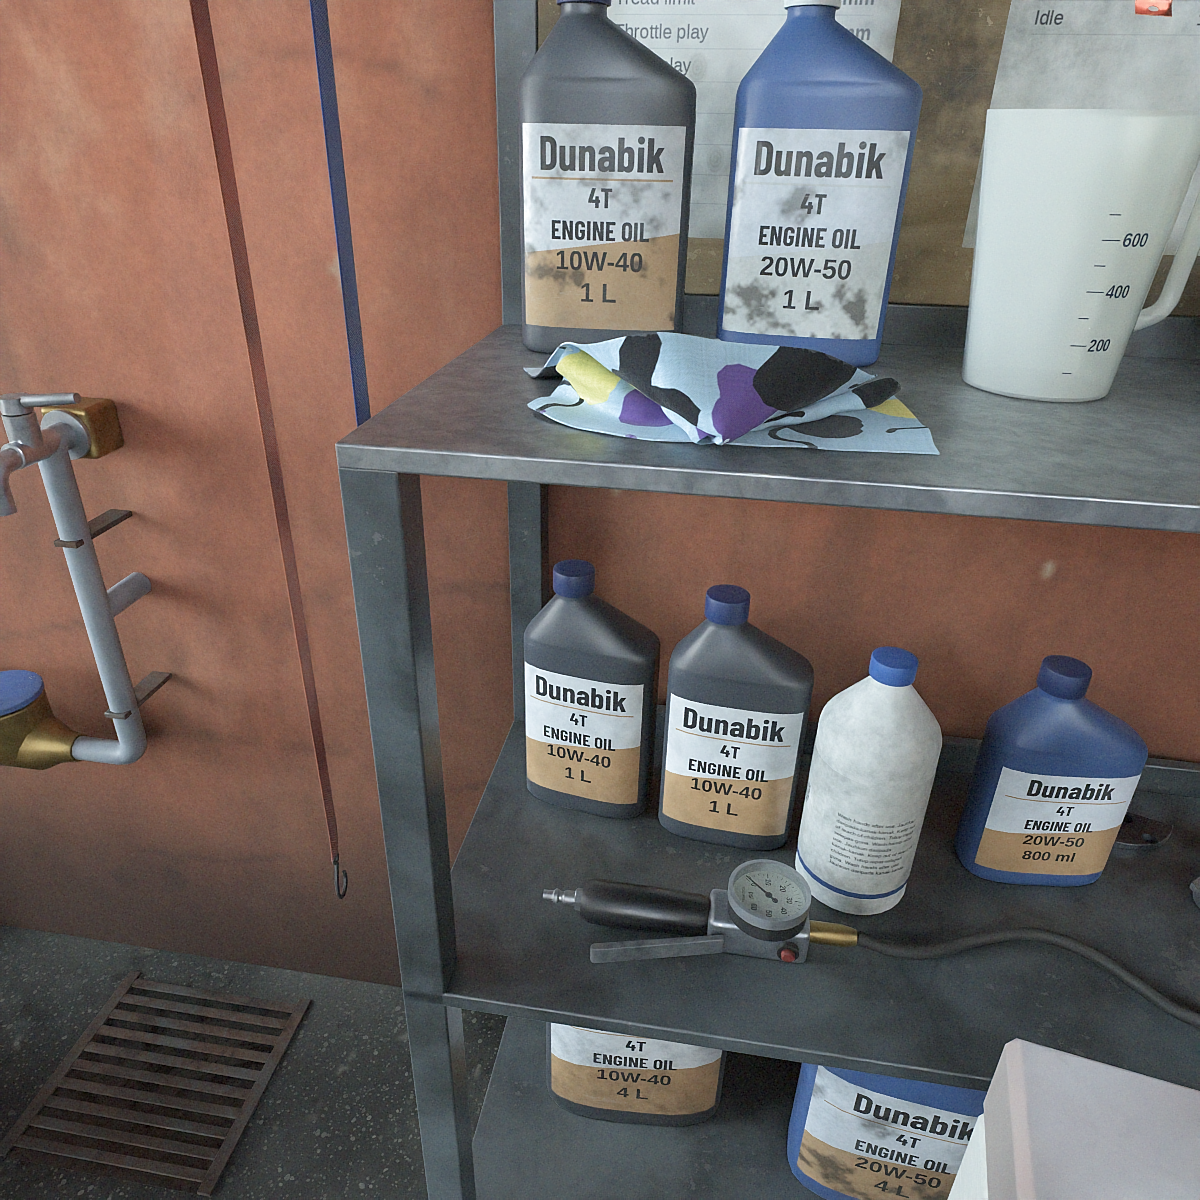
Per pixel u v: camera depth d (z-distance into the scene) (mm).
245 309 715
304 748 1019
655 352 432
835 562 807
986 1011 610
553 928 667
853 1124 787
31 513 926
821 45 523
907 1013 607
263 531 890
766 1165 881
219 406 834
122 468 883
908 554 792
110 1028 1128
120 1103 1045
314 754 1020
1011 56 584
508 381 548
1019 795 673
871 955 650
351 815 1057
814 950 653
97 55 707
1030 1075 112
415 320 765
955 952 647
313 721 911
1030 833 687
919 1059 577
